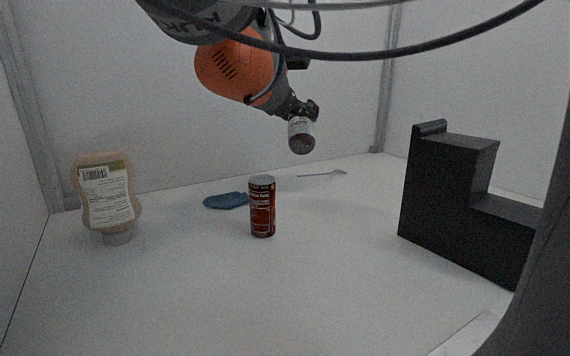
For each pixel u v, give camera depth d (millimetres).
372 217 677
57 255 528
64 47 620
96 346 358
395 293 448
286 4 203
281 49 243
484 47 828
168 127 775
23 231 499
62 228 616
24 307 414
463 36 214
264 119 915
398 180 904
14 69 574
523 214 450
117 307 416
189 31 333
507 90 798
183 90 767
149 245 561
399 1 192
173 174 819
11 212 465
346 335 377
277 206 725
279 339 370
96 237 585
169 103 759
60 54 620
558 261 170
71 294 438
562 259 169
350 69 1032
